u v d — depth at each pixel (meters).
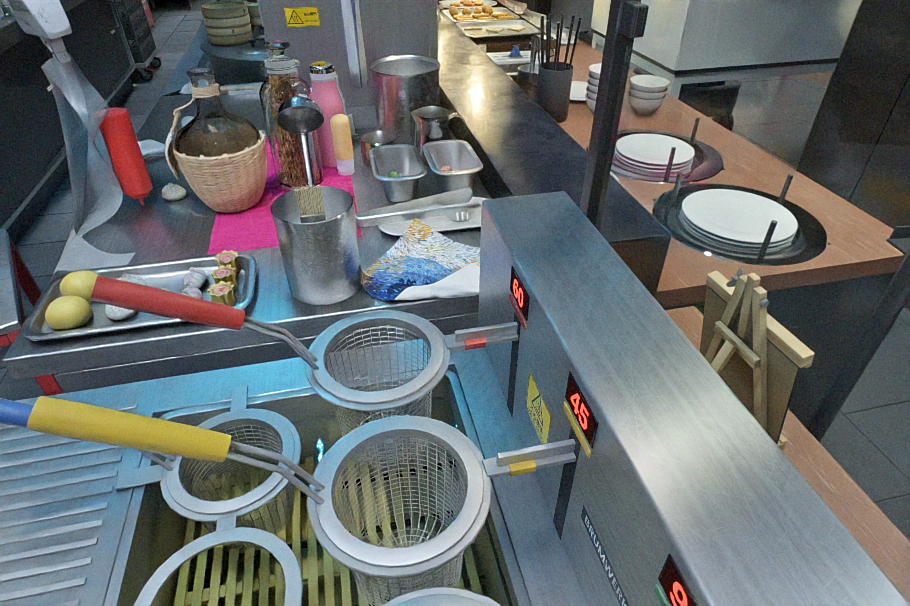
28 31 0.968
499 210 0.721
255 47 1.851
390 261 0.986
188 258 0.958
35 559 0.592
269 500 0.642
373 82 1.325
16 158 2.705
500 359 0.763
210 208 1.141
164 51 5.596
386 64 1.386
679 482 0.402
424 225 1.045
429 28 1.377
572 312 0.556
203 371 0.880
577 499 0.537
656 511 0.386
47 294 0.877
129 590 0.588
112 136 1.042
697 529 0.373
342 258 0.852
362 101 1.446
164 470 0.672
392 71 1.405
